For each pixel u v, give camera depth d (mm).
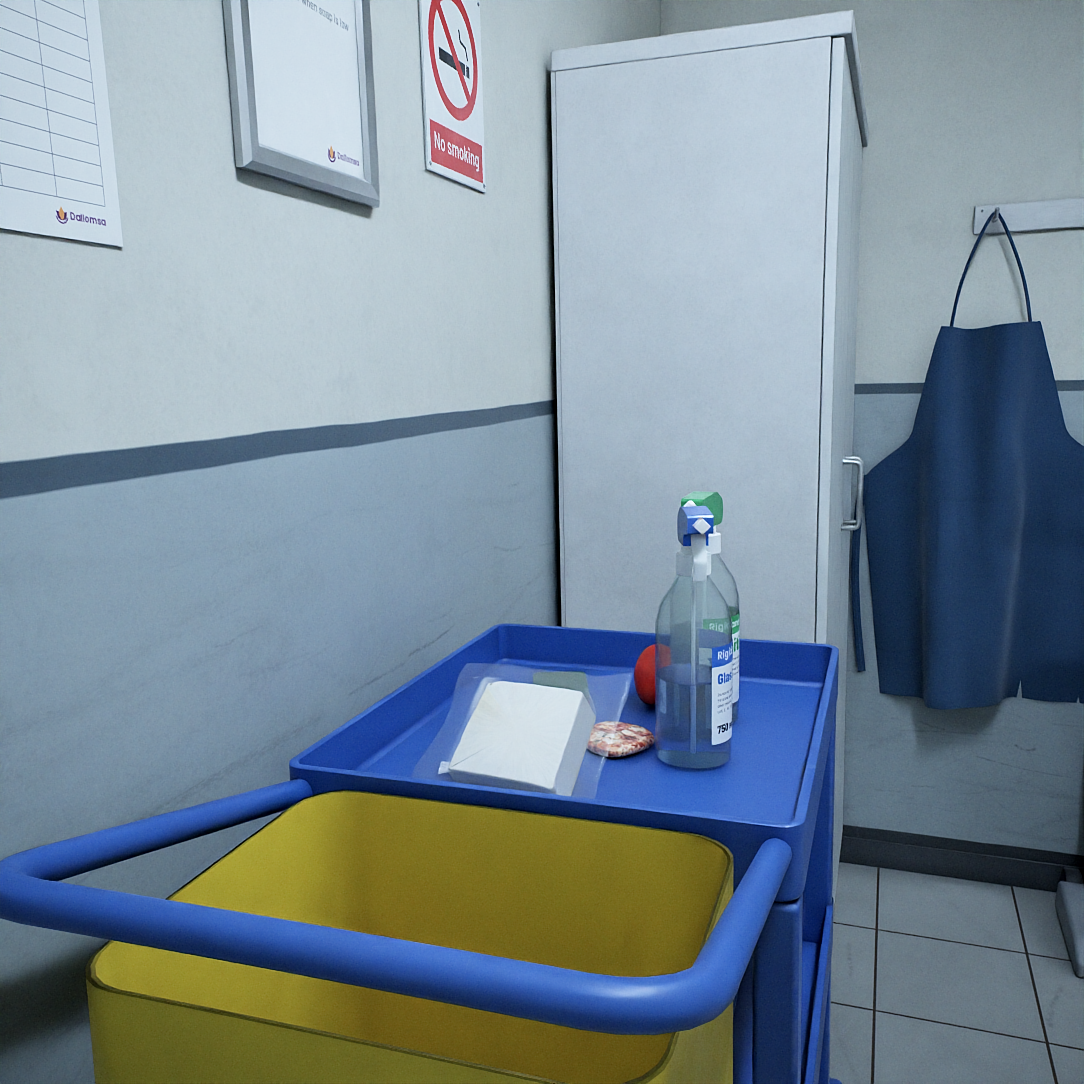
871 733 2515
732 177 1568
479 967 477
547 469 1729
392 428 1190
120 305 770
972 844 2481
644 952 818
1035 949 2204
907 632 2422
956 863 2495
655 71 1579
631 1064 838
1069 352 2241
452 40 1303
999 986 2077
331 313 1054
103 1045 619
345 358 1083
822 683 1278
